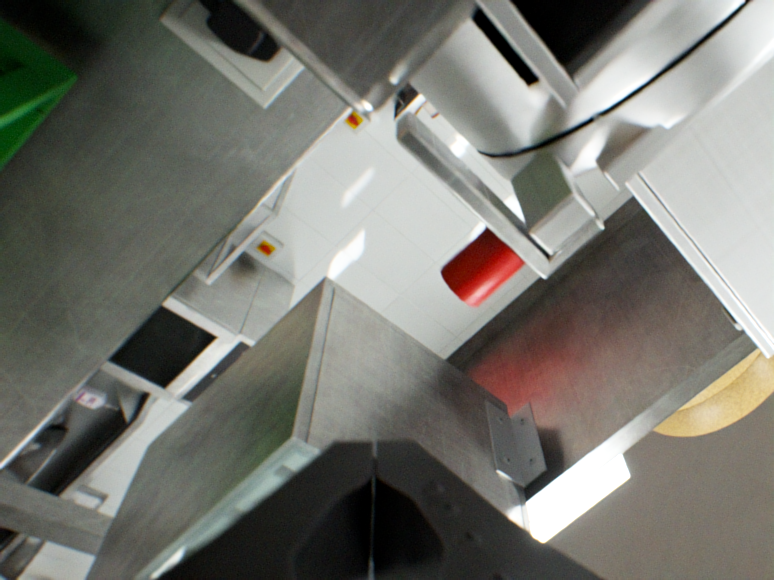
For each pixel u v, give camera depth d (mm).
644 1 176
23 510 712
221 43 480
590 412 740
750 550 2143
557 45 262
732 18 271
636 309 799
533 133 271
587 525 2669
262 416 516
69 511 751
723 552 2202
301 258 3439
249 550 103
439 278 3728
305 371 515
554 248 248
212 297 2867
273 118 526
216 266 2830
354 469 136
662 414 655
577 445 721
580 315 871
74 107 485
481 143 302
